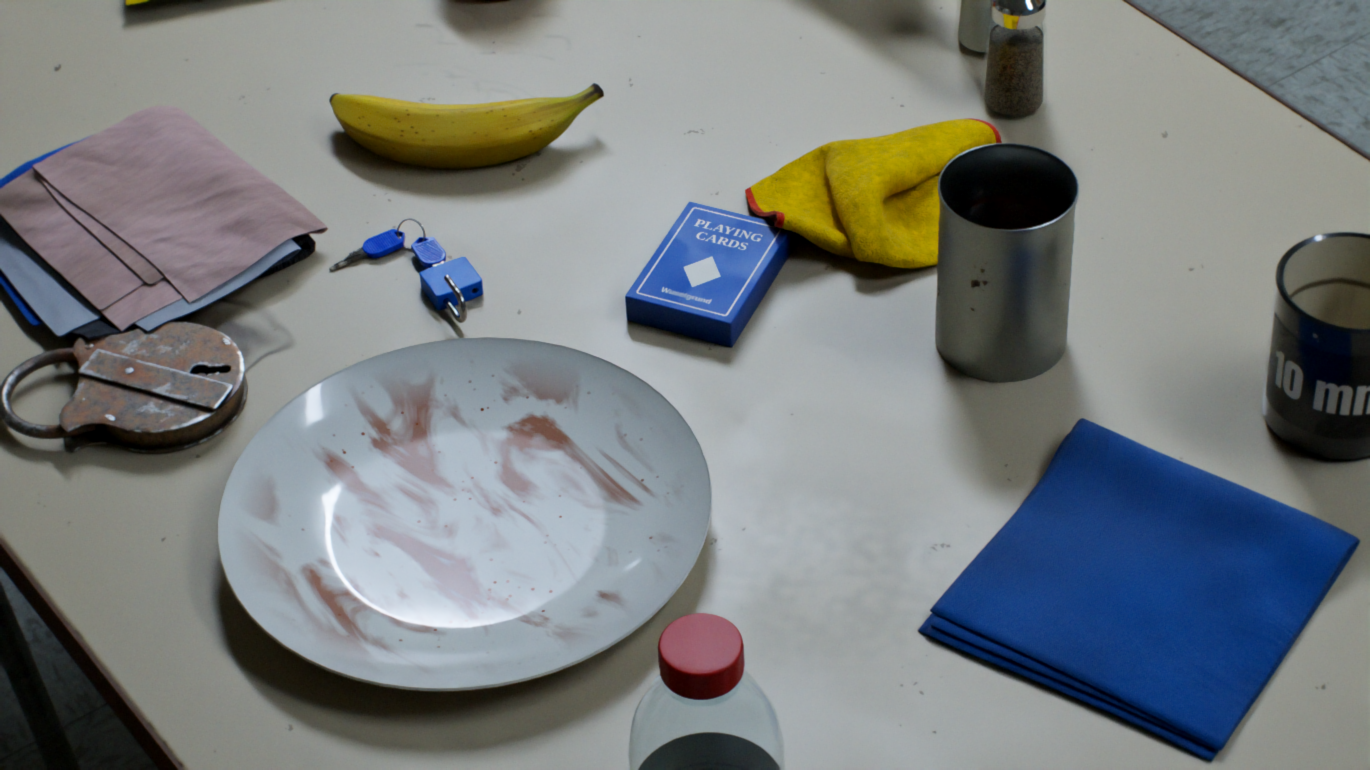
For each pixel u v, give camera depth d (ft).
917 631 4.661
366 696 4.603
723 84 5.796
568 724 4.542
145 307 5.244
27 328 5.314
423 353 5.117
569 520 4.860
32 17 6.071
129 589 4.802
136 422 5.022
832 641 4.652
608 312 5.284
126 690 4.634
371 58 5.911
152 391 5.069
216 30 6.008
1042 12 5.517
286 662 4.665
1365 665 4.569
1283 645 4.584
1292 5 10.088
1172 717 4.472
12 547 4.888
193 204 5.411
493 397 5.069
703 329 5.193
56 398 5.166
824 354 5.174
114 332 5.204
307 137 5.718
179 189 5.446
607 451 4.962
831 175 5.430
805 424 5.038
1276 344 4.845
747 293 5.213
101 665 4.680
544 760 4.489
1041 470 4.929
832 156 5.485
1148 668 4.549
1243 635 4.595
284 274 5.402
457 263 5.347
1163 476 4.829
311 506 4.894
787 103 5.740
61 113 5.811
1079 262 5.337
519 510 4.883
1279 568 4.691
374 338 5.255
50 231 5.411
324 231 5.432
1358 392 4.789
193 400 5.047
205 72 5.897
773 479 4.938
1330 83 9.740
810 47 5.879
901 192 5.443
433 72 5.866
